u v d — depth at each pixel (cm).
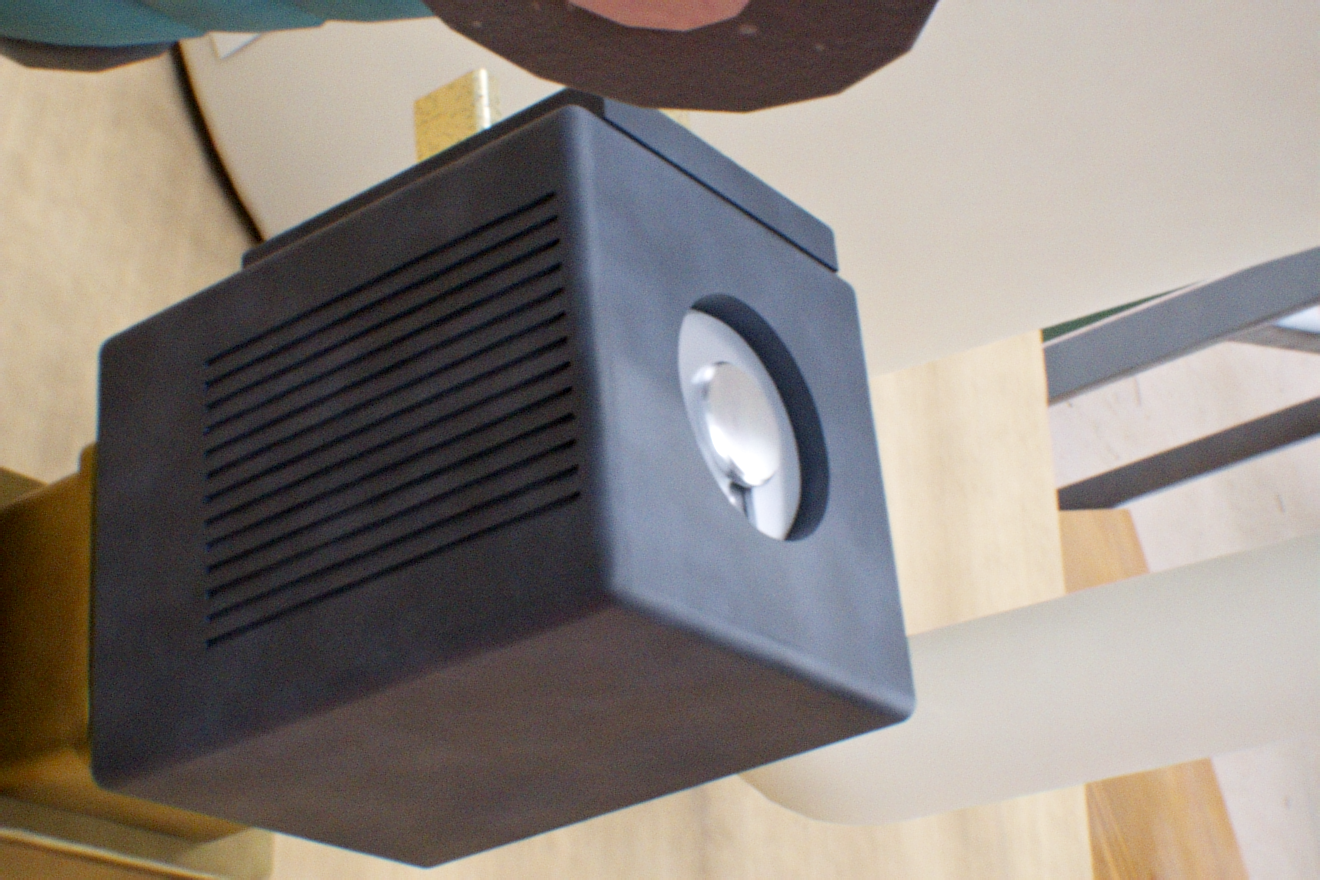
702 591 12.9
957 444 37.4
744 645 13.2
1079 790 36.7
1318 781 309.2
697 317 14.3
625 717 14.0
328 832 15.6
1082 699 21.9
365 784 14.7
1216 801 146.9
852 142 21.1
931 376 37.5
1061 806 36.0
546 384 13.1
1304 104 19.8
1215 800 146.8
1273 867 285.0
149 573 14.6
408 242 14.1
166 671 14.2
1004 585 37.0
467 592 12.9
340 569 13.6
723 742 14.6
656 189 14.1
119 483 15.1
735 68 6.5
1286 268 96.5
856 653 14.2
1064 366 101.7
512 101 22.1
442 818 15.5
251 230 24.5
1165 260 22.3
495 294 13.6
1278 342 104.2
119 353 15.5
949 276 22.4
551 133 13.7
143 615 14.5
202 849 17.2
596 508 12.5
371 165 23.2
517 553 12.8
